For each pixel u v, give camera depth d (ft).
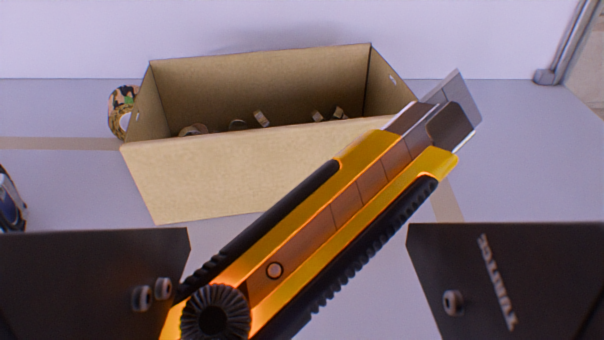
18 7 1.690
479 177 1.283
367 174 0.485
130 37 1.764
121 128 1.423
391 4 1.636
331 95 1.497
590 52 2.414
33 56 1.839
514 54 1.764
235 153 0.988
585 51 2.411
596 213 1.148
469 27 1.690
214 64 1.344
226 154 0.985
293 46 1.769
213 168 1.010
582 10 1.606
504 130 1.501
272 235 0.440
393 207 0.454
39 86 1.848
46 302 0.200
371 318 0.895
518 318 0.231
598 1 1.553
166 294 0.355
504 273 0.246
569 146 1.413
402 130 0.507
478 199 1.201
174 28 1.731
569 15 1.644
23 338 0.183
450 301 0.311
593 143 1.426
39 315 0.194
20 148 1.446
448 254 0.337
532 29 1.687
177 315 0.404
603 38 2.354
